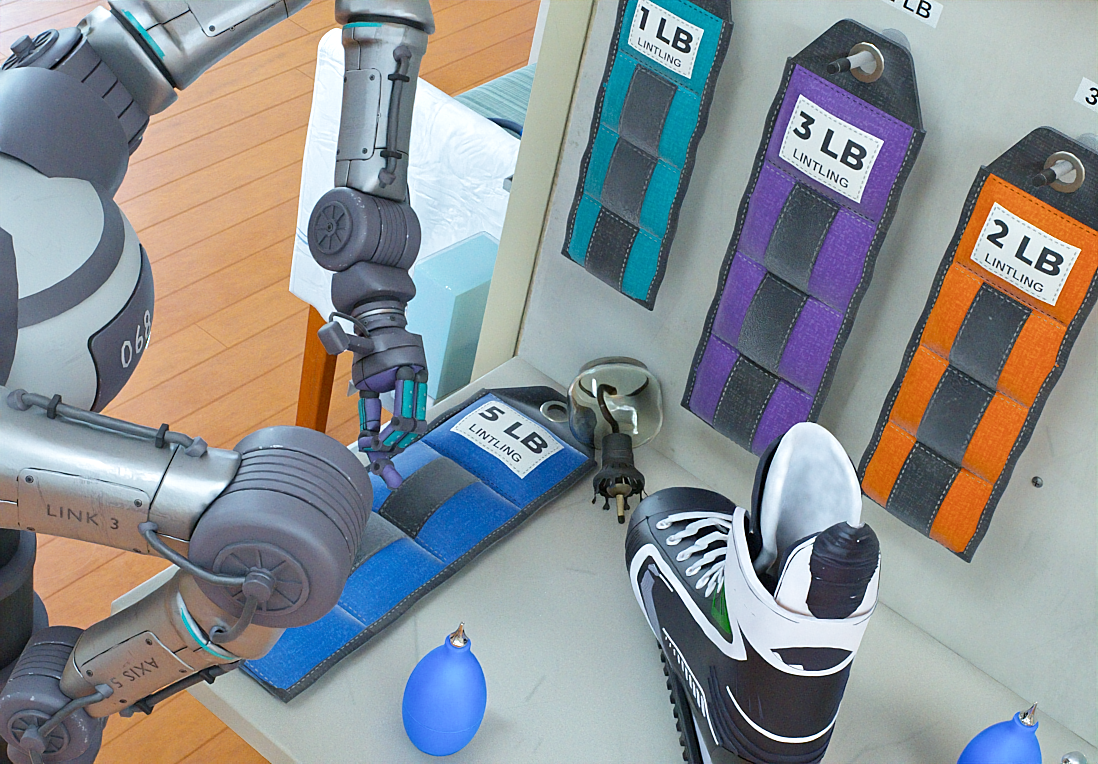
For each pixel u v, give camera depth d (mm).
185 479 953
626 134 1357
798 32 1270
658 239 1387
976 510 1284
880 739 1324
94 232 1128
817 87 1229
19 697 1060
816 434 1099
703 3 1271
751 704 1087
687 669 1181
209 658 1013
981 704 1370
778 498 1071
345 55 1303
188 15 1264
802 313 1312
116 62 1251
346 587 1308
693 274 1422
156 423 2601
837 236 1263
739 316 1342
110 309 1117
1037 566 1327
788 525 1134
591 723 1283
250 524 928
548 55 1445
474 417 1464
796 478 1120
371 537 1334
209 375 2702
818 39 1219
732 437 1398
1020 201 1163
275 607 961
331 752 1221
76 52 1235
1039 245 1158
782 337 1323
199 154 3134
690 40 1284
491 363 1637
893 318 1318
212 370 2712
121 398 2627
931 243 1271
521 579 1378
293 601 956
